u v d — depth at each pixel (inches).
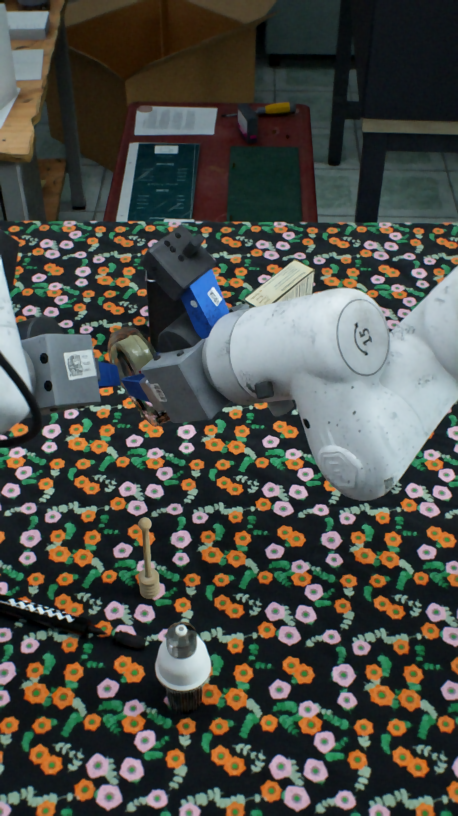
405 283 52.88
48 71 86.52
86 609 37.40
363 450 26.60
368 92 74.22
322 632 36.67
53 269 53.77
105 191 127.75
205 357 29.92
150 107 102.85
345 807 31.79
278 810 31.71
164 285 29.33
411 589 38.12
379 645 36.26
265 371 27.61
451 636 36.55
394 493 41.78
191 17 139.39
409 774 32.61
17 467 42.84
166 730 33.75
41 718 34.08
